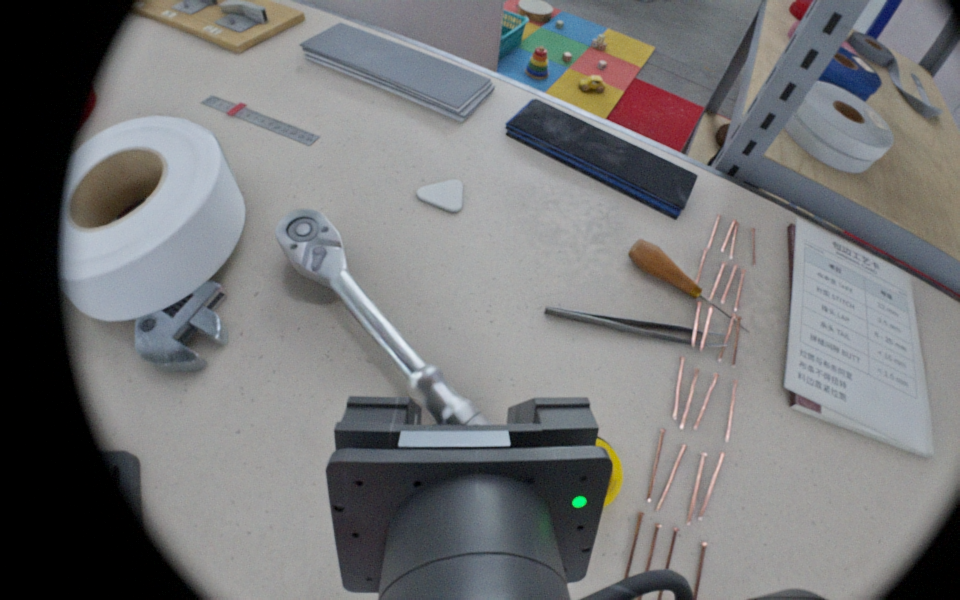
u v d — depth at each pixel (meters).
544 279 0.345
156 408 0.234
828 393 0.317
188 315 0.258
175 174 0.259
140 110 0.378
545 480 0.149
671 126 1.897
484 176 0.402
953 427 0.326
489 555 0.113
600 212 0.401
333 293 0.305
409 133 0.419
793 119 0.491
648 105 1.966
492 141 0.434
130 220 0.232
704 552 0.242
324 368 0.272
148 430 0.225
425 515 0.128
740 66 1.054
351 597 0.202
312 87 0.438
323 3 0.644
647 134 1.825
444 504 0.130
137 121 0.282
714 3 3.048
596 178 0.425
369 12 0.750
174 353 0.242
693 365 0.322
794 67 0.381
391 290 0.315
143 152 0.269
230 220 0.285
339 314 0.296
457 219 0.366
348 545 0.144
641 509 0.255
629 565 0.233
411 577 0.109
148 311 0.250
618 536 0.244
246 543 0.205
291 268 0.310
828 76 0.556
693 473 0.274
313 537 0.215
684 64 2.300
